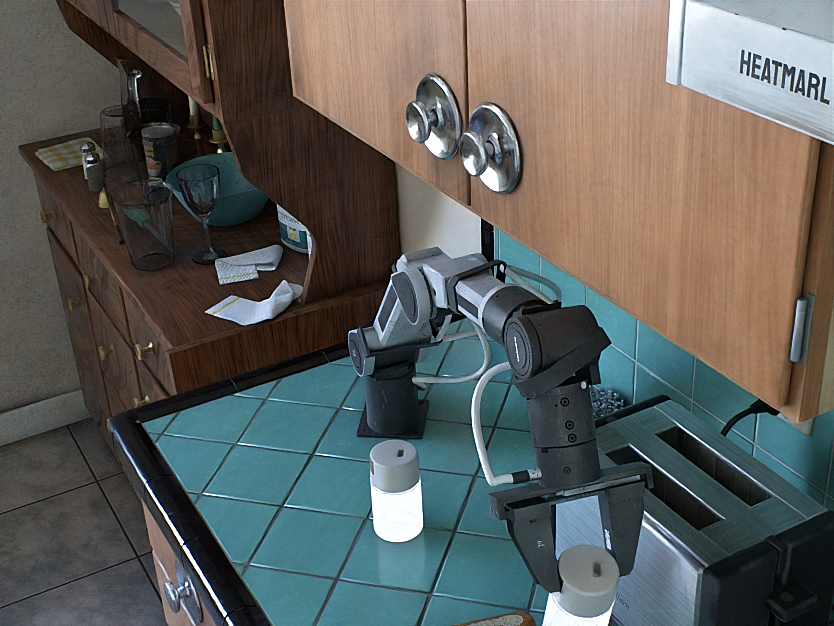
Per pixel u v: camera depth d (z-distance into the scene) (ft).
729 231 2.845
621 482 3.526
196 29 5.963
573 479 3.434
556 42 3.262
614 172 3.192
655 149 3.008
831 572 3.767
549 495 4.248
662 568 3.712
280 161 6.390
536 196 3.578
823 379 2.847
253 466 5.094
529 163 3.561
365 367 5.008
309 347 6.800
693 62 2.111
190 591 5.030
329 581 4.439
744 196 2.764
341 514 4.788
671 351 4.877
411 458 4.470
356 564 4.515
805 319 2.741
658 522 3.713
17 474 10.200
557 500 3.497
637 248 3.196
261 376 5.699
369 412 5.233
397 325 4.737
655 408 4.266
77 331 9.668
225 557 4.585
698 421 4.175
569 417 3.419
